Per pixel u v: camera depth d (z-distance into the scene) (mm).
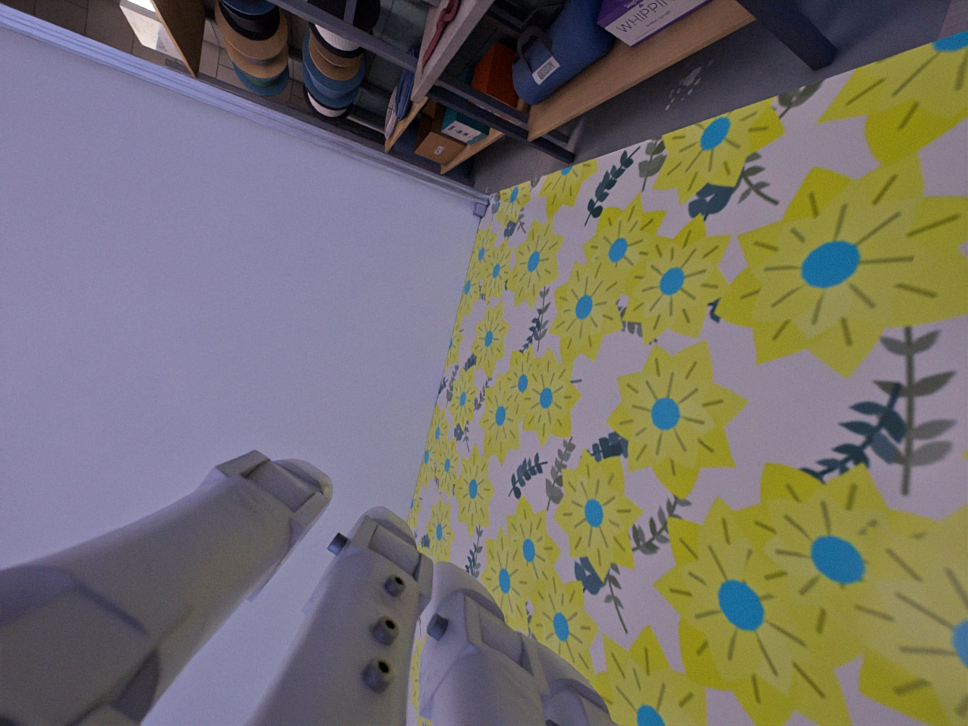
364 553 55
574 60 1380
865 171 234
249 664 783
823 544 224
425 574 61
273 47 1964
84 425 590
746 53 1191
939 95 210
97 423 595
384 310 720
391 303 722
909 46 853
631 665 319
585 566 379
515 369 550
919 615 188
